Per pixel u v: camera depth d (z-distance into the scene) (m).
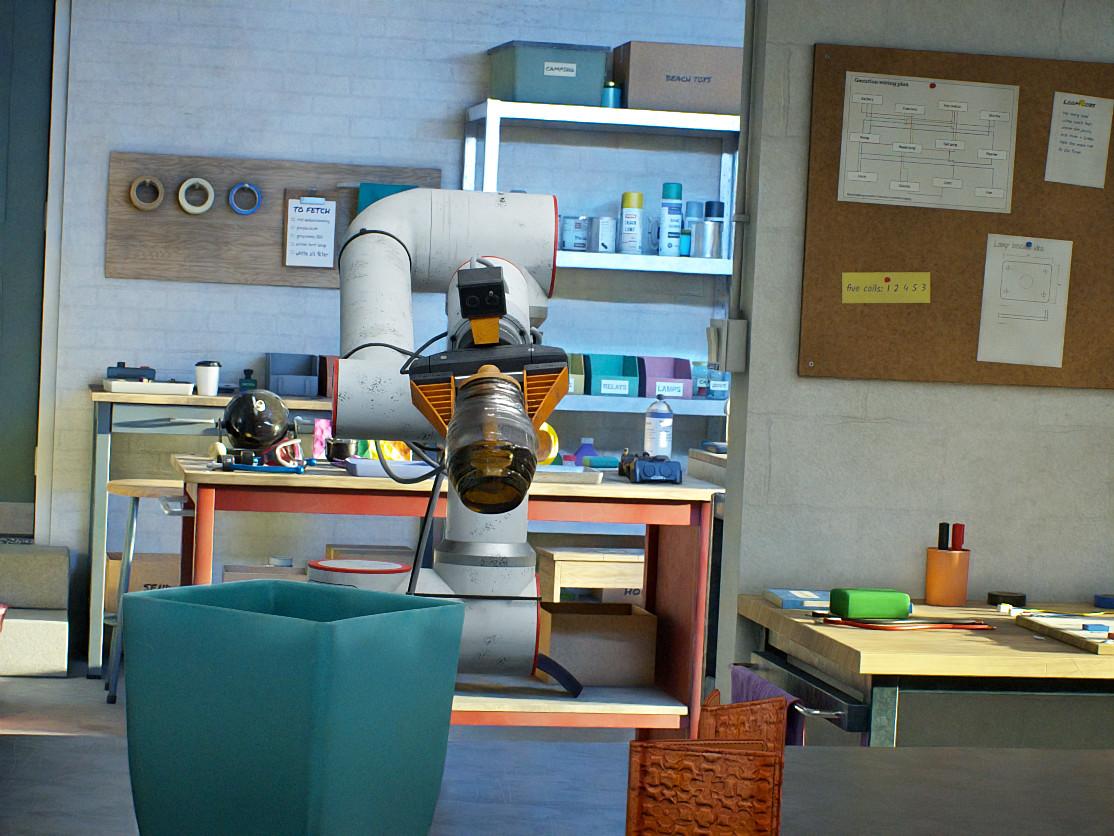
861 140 4.493
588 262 8.591
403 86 8.910
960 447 4.568
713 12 9.084
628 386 8.662
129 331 8.794
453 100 8.943
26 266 8.771
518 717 6.242
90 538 8.738
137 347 8.802
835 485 4.532
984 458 4.577
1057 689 3.940
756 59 4.521
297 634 2.047
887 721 3.890
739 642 4.517
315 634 2.039
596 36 9.017
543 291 3.073
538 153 9.004
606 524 8.650
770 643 4.436
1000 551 4.592
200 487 6.074
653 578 6.811
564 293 9.047
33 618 8.294
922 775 3.130
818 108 4.477
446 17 8.923
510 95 8.583
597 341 9.077
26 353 8.787
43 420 8.780
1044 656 3.897
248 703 2.075
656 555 6.809
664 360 8.918
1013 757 3.283
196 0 8.772
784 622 4.230
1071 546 4.614
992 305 4.550
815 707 4.047
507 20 8.960
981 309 4.548
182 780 2.116
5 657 8.228
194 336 8.833
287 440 6.202
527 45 8.528
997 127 4.534
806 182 4.493
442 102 8.936
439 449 2.803
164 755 2.123
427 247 3.031
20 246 8.764
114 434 8.804
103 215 8.757
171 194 8.774
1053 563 4.610
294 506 6.120
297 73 8.845
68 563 8.525
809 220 4.485
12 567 8.493
